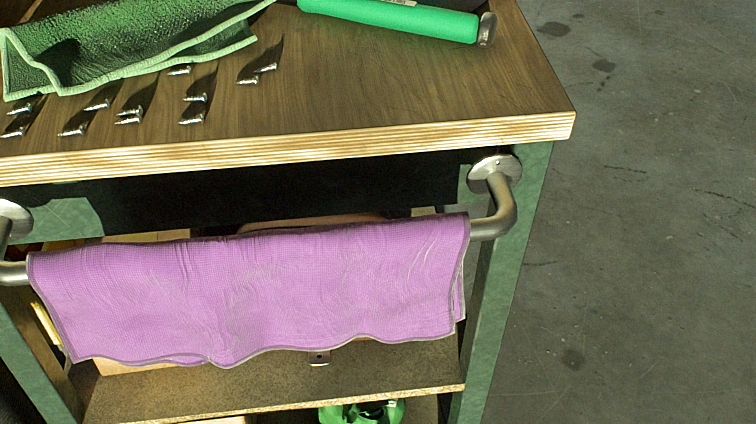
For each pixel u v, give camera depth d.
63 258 0.496
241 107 0.543
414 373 0.853
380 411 1.016
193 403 0.824
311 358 0.864
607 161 1.782
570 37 2.190
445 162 0.614
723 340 1.402
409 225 0.520
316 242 0.511
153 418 0.811
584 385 1.333
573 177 1.740
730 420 1.277
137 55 0.572
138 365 0.632
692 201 1.682
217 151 0.521
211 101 0.548
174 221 0.624
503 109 0.542
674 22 2.259
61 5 0.652
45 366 0.713
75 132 0.516
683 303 1.468
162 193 0.598
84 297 0.511
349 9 0.616
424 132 0.534
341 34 0.617
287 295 0.547
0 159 0.502
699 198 1.689
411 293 0.559
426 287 0.558
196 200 0.609
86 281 0.500
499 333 0.766
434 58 0.591
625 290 1.493
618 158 1.791
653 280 1.512
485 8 0.648
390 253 0.520
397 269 0.534
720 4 2.350
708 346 1.393
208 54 0.583
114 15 0.606
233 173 0.591
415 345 0.881
